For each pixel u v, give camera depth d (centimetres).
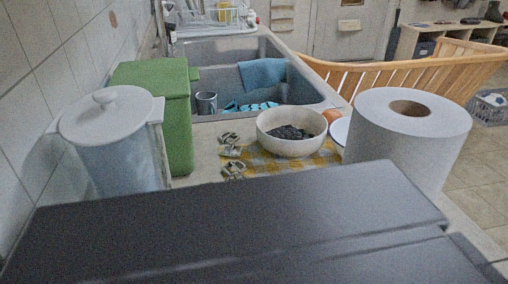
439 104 34.7
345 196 22.0
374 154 32.8
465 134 30.1
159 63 62.5
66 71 42.4
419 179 32.0
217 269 17.3
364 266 17.3
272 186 23.1
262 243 18.7
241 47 150.4
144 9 129.6
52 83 37.8
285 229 19.6
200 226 19.9
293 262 17.6
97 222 20.3
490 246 45.5
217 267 17.4
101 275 17.1
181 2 174.1
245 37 148.1
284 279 16.7
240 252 18.2
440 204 53.0
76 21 48.4
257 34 151.6
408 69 164.6
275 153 62.9
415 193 22.2
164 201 21.9
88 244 18.8
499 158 212.0
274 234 19.3
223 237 19.2
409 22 370.8
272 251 18.3
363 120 32.8
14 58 30.2
